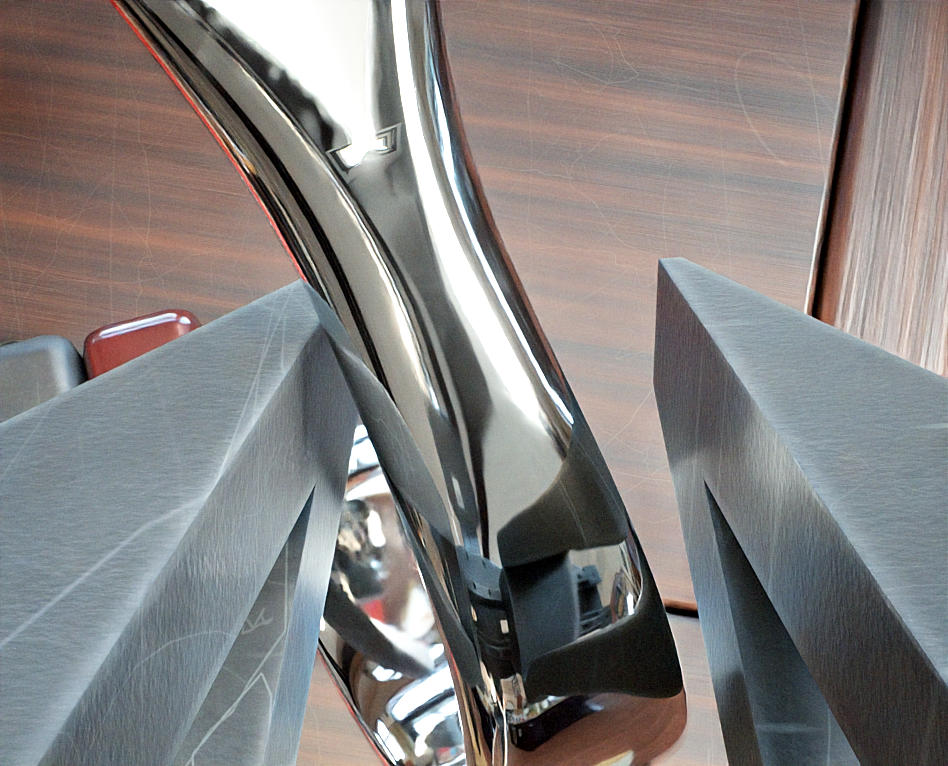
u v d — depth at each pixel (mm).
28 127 400
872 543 95
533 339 122
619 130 398
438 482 120
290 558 128
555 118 398
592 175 396
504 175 396
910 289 391
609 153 397
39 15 404
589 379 389
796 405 112
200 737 121
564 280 393
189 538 98
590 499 122
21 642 86
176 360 121
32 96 401
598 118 398
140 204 397
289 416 121
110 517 98
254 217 396
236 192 397
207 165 398
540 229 394
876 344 389
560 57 400
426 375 120
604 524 122
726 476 123
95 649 85
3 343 381
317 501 132
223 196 397
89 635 87
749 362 120
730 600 126
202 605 102
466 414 120
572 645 123
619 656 125
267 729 121
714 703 378
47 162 399
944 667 83
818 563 102
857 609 95
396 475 121
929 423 109
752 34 401
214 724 121
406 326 120
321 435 132
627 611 124
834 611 99
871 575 92
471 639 122
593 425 388
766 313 128
